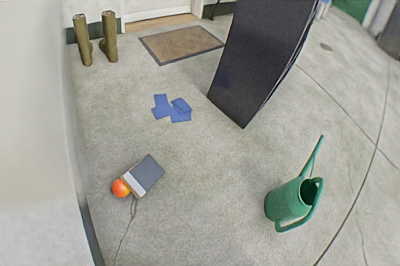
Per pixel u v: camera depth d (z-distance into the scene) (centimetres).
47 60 9.2
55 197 6.5
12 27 8.8
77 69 126.1
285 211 34.5
